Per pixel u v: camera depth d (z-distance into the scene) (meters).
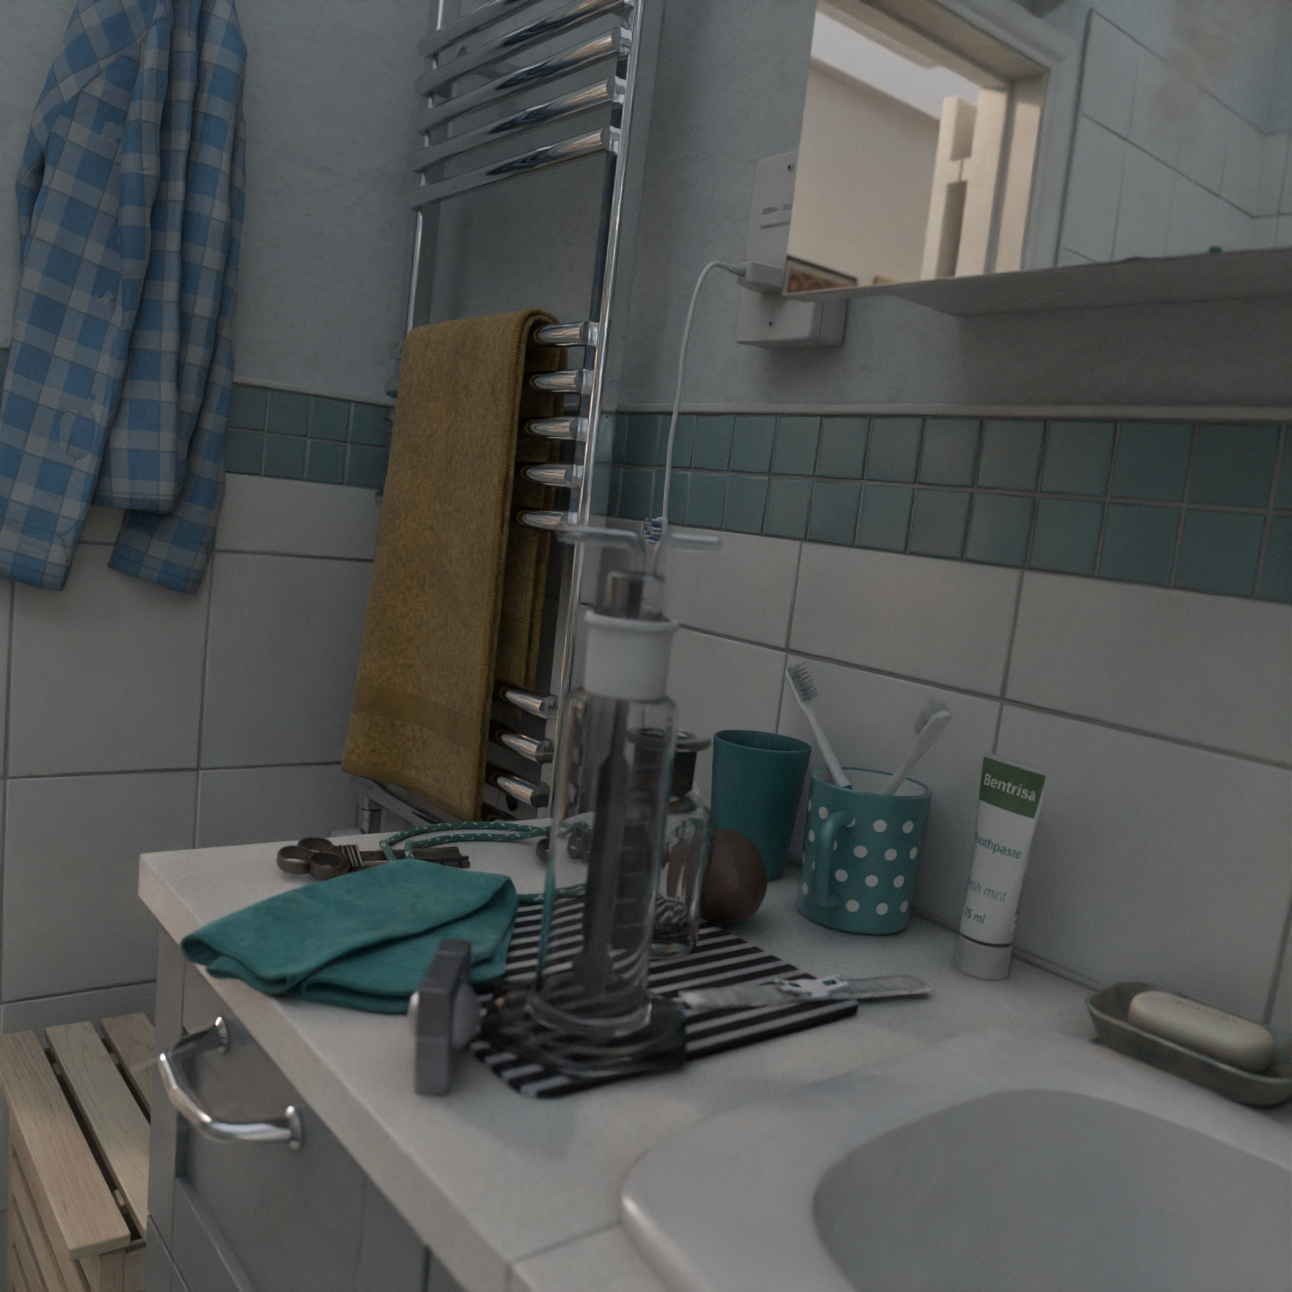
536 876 0.797
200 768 1.311
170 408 1.145
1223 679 0.645
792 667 0.816
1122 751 0.693
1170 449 0.671
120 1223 0.874
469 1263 0.408
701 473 1.000
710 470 0.993
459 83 1.362
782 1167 0.440
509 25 1.275
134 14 1.088
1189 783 0.660
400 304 1.301
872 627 0.848
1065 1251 0.535
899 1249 0.492
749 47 0.967
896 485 0.834
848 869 0.747
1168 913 0.668
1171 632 0.670
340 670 1.397
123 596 1.225
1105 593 0.703
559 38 1.195
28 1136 0.970
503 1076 0.508
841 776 0.798
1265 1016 0.624
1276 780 0.621
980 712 0.774
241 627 1.312
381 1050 0.524
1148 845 0.679
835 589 0.877
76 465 1.130
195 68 1.115
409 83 1.331
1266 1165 0.490
